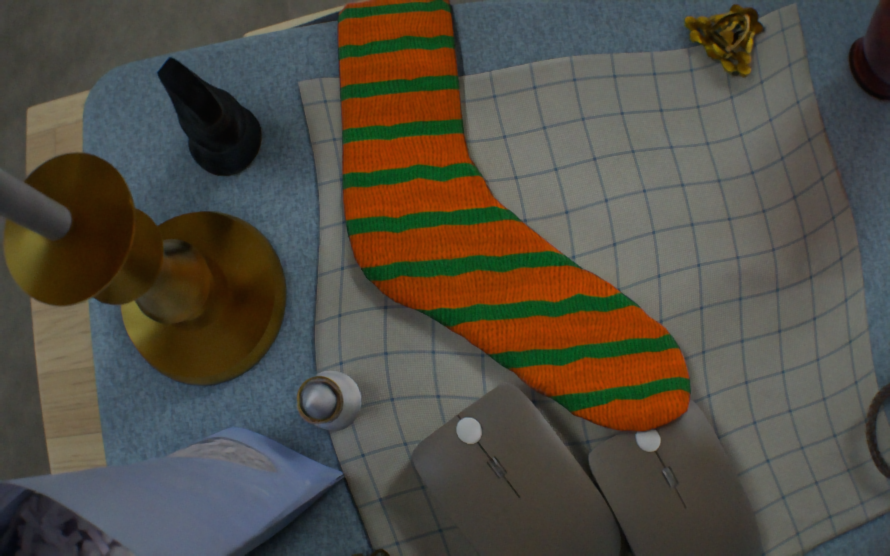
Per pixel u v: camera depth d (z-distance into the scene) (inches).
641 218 15.57
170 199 15.42
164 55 16.04
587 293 14.97
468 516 13.66
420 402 14.89
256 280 14.65
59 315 18.27
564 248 15.43
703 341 15.17
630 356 14.72
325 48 16.01
